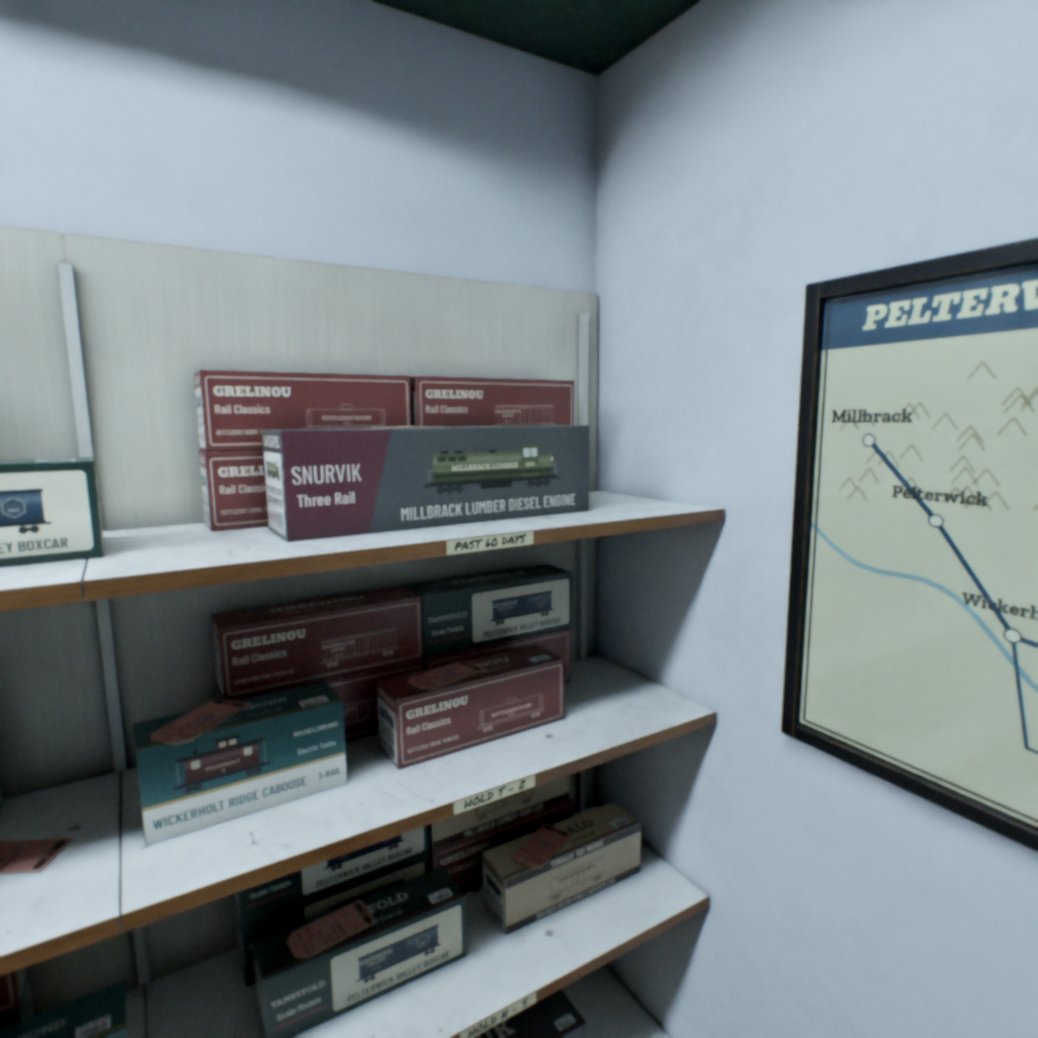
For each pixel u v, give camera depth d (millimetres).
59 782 934
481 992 996
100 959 991
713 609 1131
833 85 868
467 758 988
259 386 909
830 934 986
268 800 863
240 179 969
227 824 831
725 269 1046
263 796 859
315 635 993
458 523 941
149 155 907
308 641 989
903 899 883
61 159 858
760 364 1004
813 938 1013
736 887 1141
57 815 853
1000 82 709
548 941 1092
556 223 1260
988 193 727
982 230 735
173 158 922
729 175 1023
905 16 785
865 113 835
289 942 955
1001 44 705
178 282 933
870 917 927
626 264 1244
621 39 1142
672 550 1204
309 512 826
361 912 1012
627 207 1228
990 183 725
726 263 1043
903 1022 898
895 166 810
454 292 1154
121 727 956
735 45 993
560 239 1269
